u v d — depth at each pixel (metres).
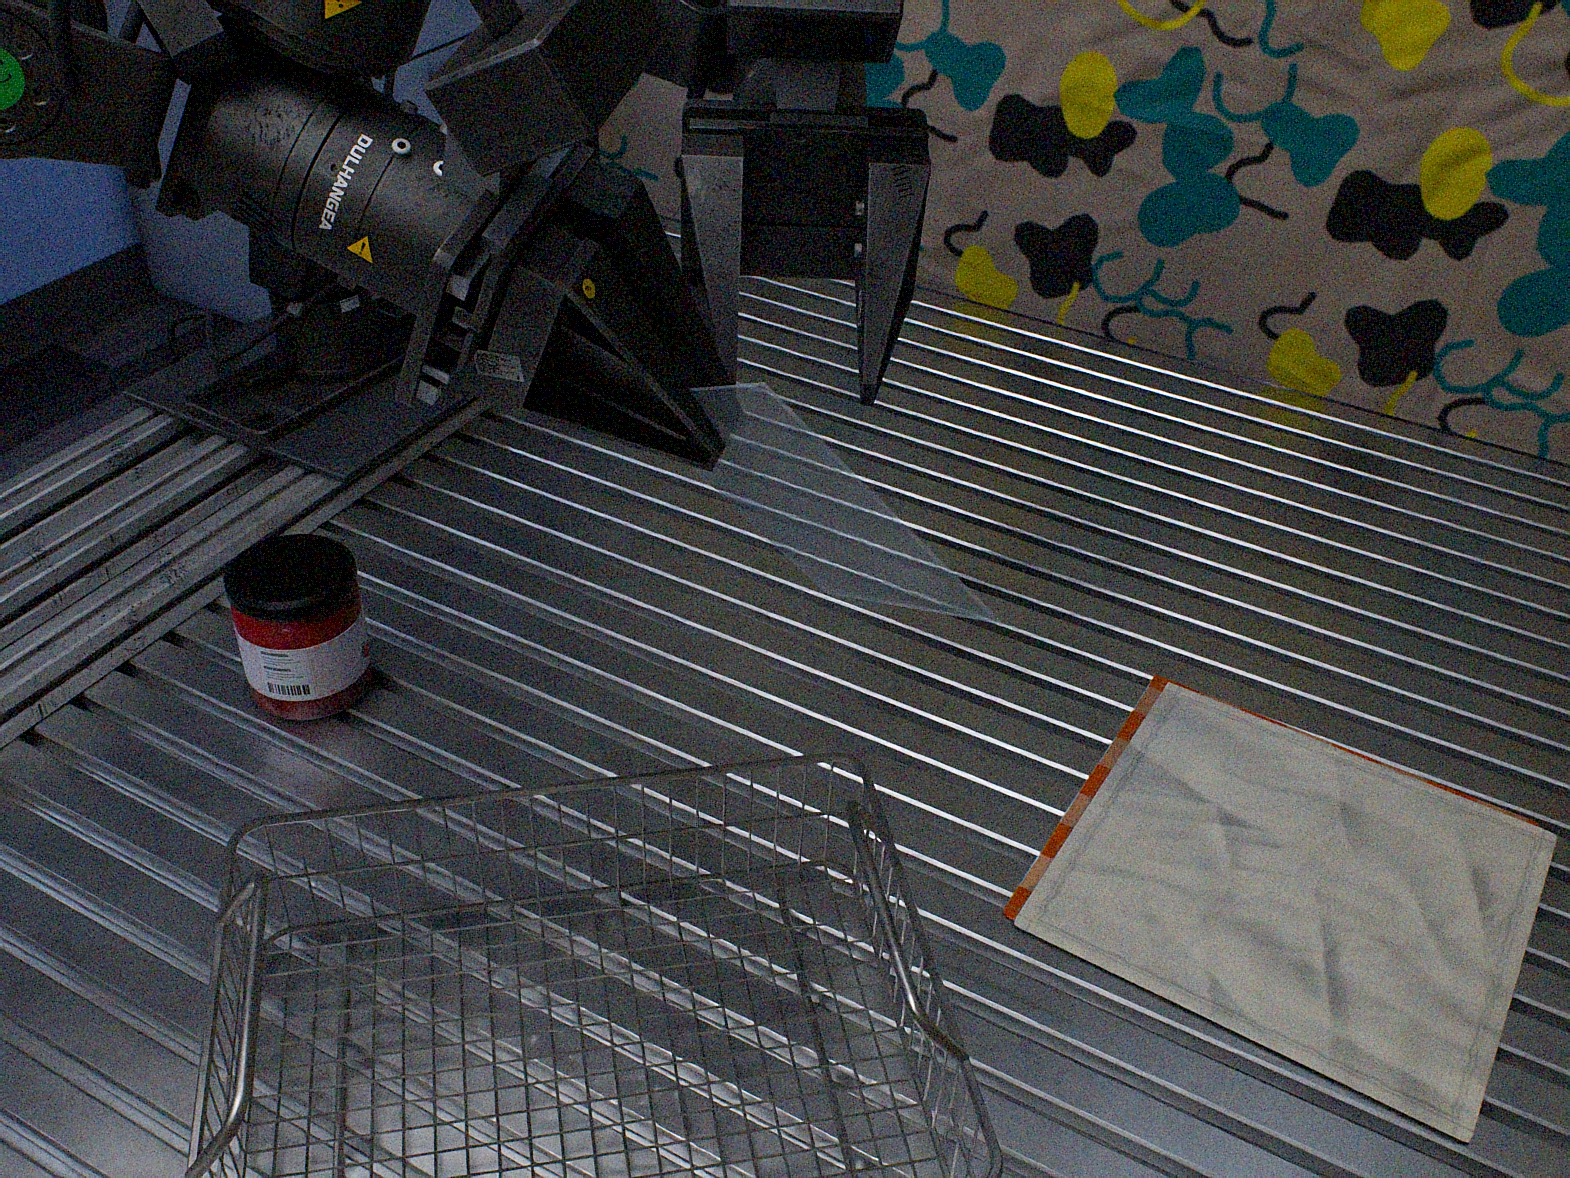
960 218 1.178
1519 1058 0.658
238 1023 0.644
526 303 0.491
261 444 0.935
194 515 0.923
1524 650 0.880
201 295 2.890
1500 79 0.942
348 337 0.971
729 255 0.591
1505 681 0.857
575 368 0.536
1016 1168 0.613
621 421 0.542
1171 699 0.830
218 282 2.844
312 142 0.487
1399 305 1.047
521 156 0.448
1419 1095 0.635
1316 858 0.740
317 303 0.950
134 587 0.836
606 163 1.320
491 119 0.441
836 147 0.612
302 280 0.923
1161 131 1.064
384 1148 0.600
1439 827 0.760
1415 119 0.978
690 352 0.539
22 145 0.463
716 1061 0.638
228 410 0.948
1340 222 1.036
